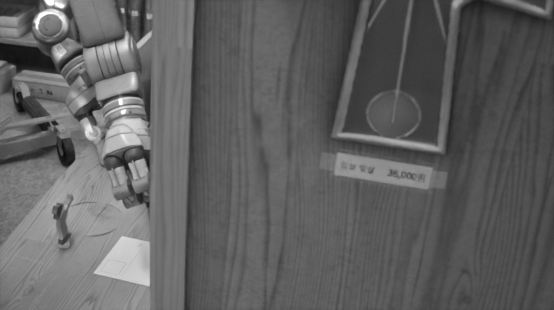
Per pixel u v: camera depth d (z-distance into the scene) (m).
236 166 0.485
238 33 0.445
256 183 0.488
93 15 0.989
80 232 1.135
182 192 0.495
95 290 1.011
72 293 0.999
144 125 0.997
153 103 0.469
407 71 0.429
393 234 0.490
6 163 2.946
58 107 3.487
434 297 0.507
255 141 0.475
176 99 0.465
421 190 0.473
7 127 2.884
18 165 2.941
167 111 0.470
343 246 0.499
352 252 0.501
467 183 0.466
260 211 0.497
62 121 3.352
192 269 0.526
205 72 0.459
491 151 0.454
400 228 0.487
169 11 0.441
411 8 0.412
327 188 0.482
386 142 0.448
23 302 0.969
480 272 0.493
